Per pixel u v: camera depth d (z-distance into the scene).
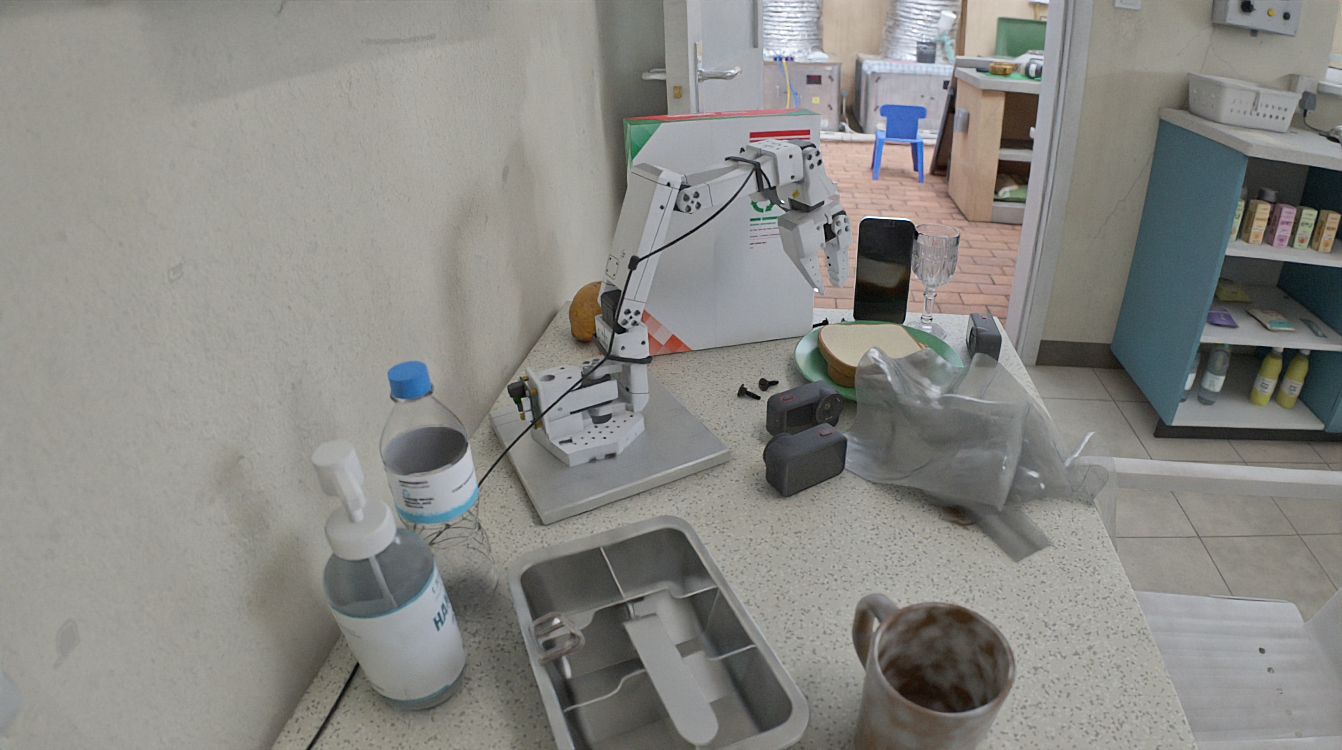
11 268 0.233
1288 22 1.494
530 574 0.478
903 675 0.409
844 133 5.657
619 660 0.461
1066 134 1.869
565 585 0.493
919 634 0.391
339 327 0.501
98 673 0.276
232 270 0.382
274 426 0.429
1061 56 1.807
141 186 0.305
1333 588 1.268
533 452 0.663
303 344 0.458
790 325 0.874
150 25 0.292
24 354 0.243
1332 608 0.720
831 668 0.452
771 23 5.866
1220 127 1.507
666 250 0.790
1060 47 1.795
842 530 0.574
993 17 5.977
